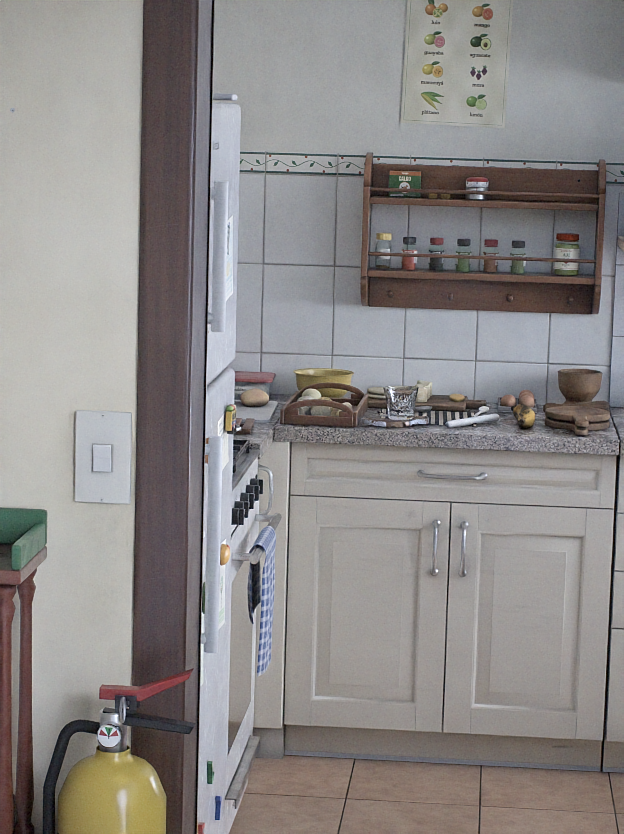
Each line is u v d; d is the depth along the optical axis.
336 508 5.555
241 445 5.214
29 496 2.662
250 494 4.866
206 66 2.665
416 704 5.611
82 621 2.679
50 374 2.638
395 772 5.601
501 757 5.678
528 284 5.990
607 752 5.652
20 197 2.610
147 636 2.667
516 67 5.930
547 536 5.525
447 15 5.923
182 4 2.553
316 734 5.713
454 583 5.556
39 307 2.627
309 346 6.087
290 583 5.593
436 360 6.062
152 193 2.588
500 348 6.041
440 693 5.601
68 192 2.604
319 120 5.997
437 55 5.940
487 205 5.866
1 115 2.598
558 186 5.944
